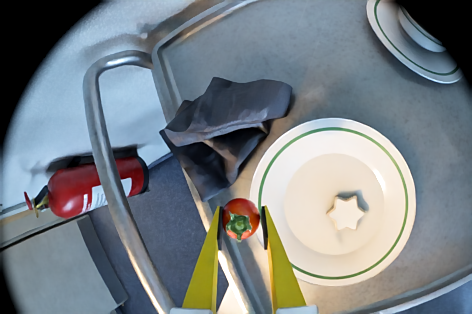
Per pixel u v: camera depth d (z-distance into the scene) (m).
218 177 0.283
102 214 1.672
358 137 0.214
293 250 0.273
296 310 0.103
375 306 0.261
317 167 0.246
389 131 0.212
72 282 1.372
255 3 0.212
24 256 1.022
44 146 0.395
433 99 0.178
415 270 0.235
